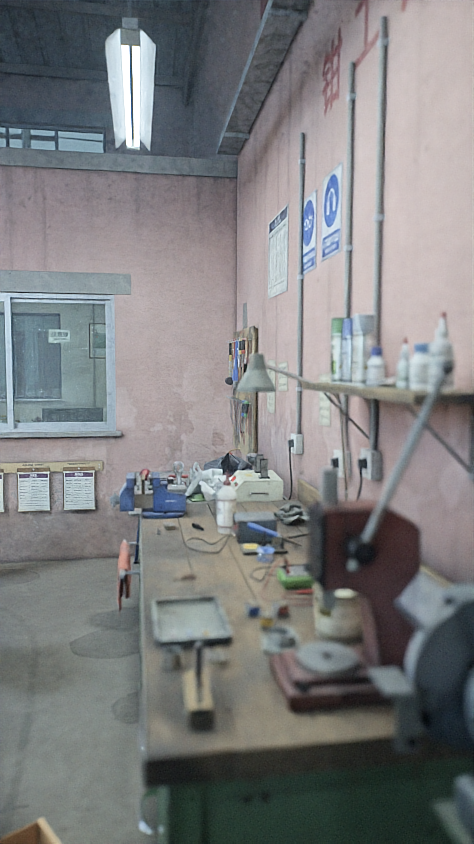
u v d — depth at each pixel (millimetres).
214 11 5725
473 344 1368
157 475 2408
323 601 1102
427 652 910
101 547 4609
